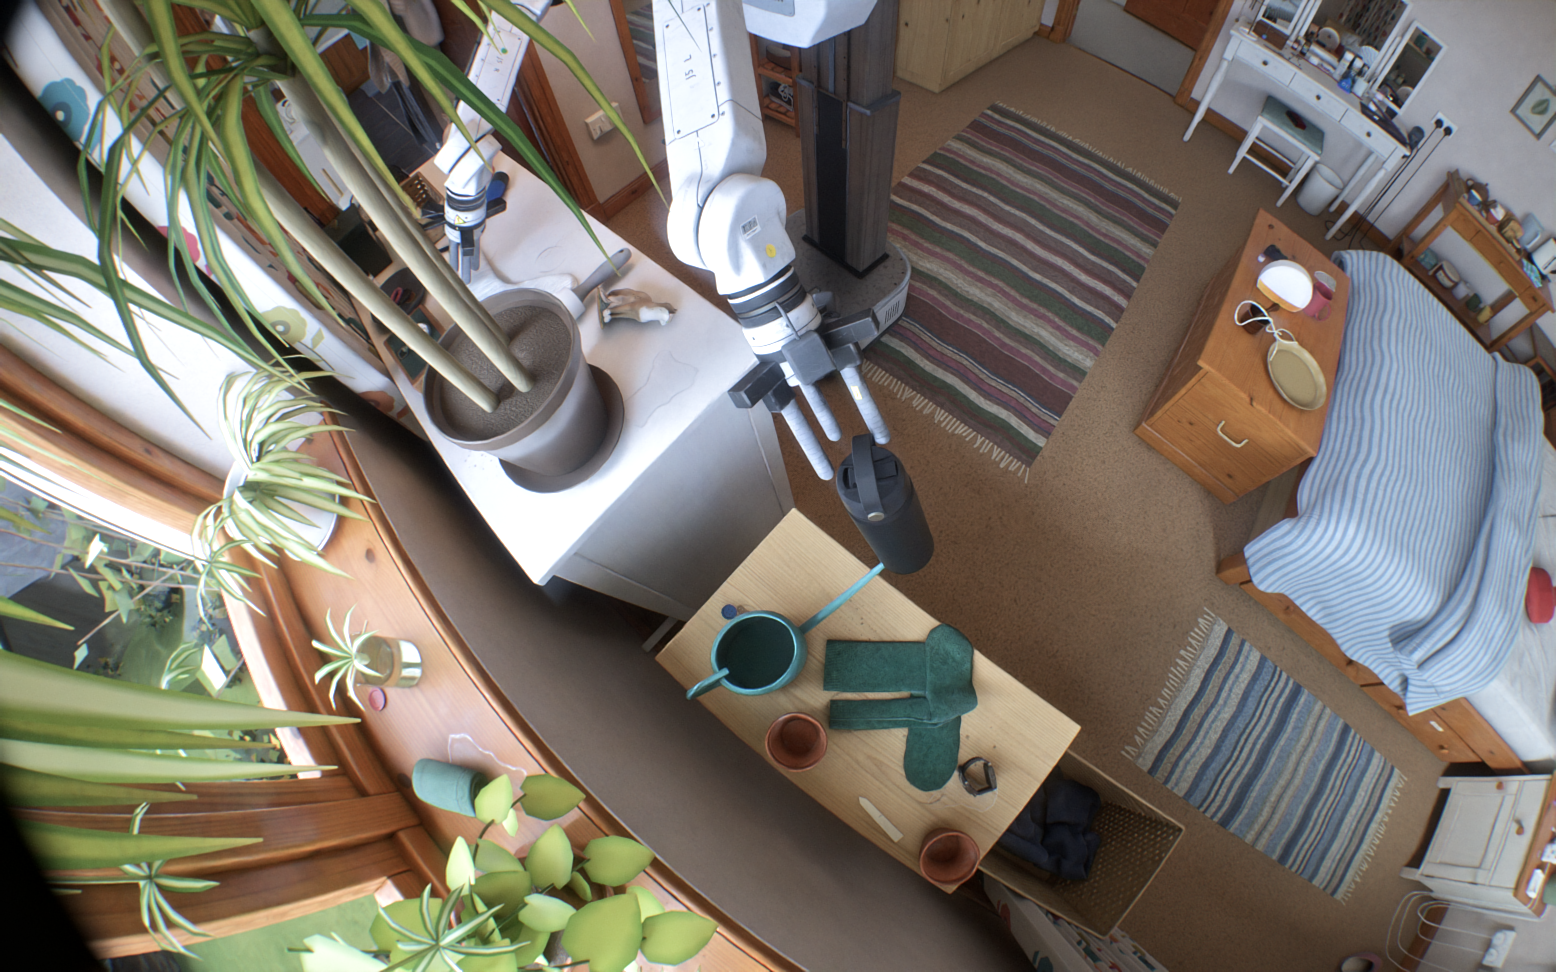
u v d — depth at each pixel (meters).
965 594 1.559
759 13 0.875
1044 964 0.581
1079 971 0.555
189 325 0.123
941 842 0.674
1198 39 3.096
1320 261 1.567
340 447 0.615
